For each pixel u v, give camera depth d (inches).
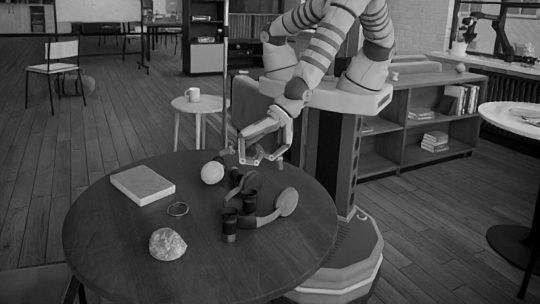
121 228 34.79
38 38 394.61
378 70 53.70
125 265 30.06
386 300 64.23
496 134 139.79
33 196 92.56
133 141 129.60
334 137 68.28
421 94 125.15
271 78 62.17
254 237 34.23
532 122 71.10
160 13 467.38
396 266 72.63
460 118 120.32
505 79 133.39
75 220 35.73
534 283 69.70
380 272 65.36
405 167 113.15
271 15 269.78
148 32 281.33
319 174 71.04
